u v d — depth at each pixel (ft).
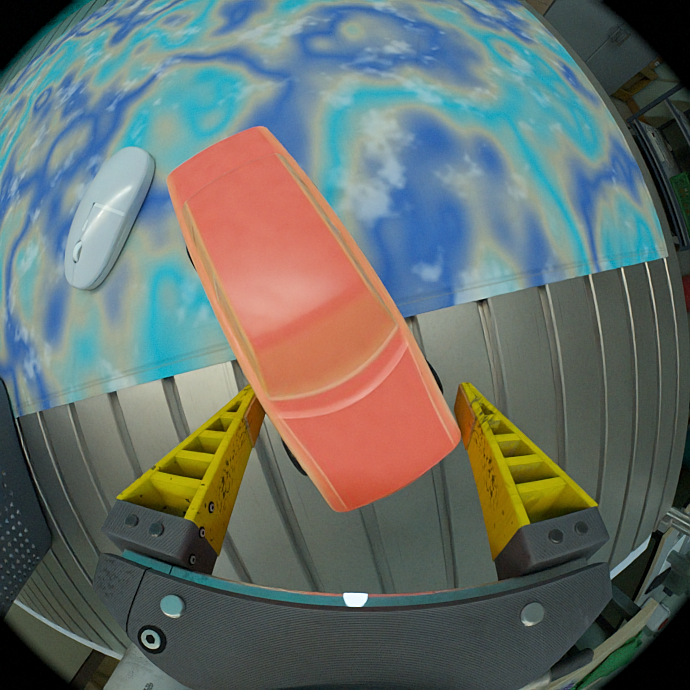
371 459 0.368
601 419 0.669
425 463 0.372
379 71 0.605
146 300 0.611
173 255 0.610
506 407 0.644
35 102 0.565
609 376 0.642
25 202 0.589
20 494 0.522
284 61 0.599
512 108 0.614
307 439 0.366
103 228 0.539
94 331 0.610
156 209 0.606
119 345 0.613
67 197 0.596
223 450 0.307
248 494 0.630
